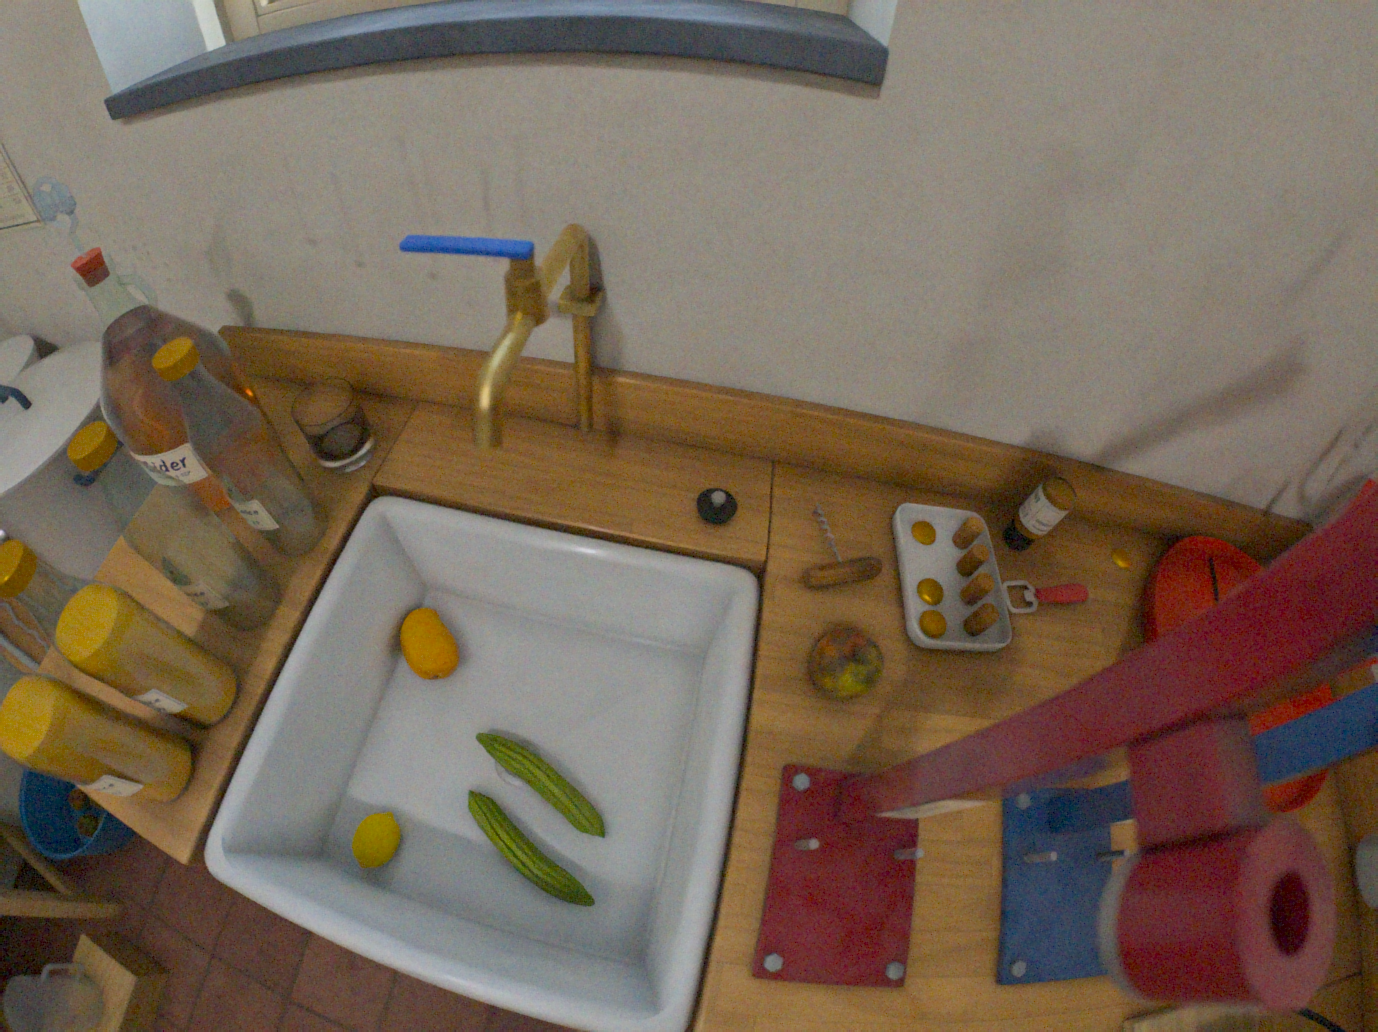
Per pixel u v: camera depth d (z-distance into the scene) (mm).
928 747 423
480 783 607
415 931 382
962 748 243
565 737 644
